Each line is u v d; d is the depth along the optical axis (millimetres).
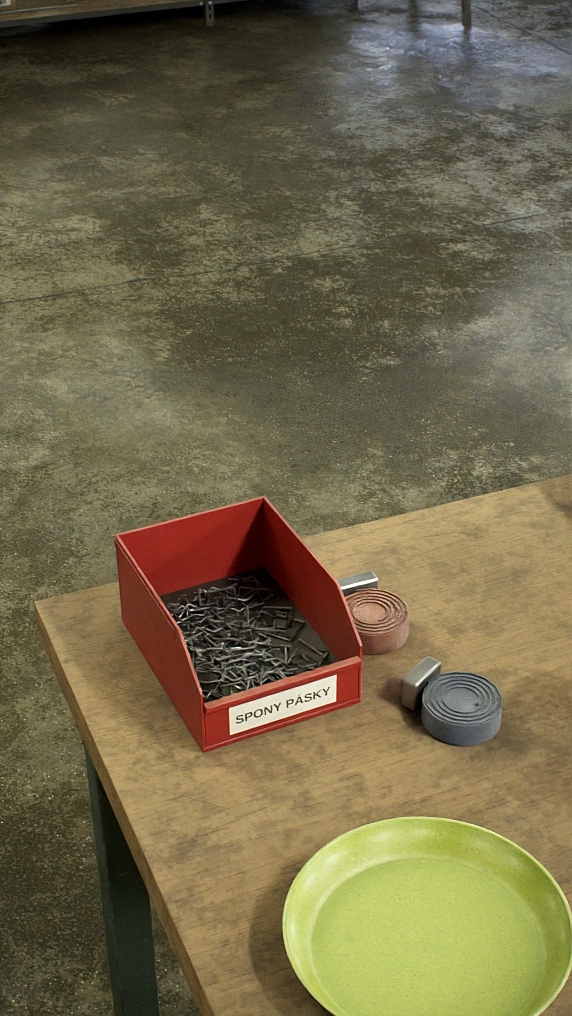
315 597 1290
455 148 4985
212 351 3702
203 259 4195
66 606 1377
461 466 3223
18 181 4742
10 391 3529
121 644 1328
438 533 1478
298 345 3728
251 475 3197
